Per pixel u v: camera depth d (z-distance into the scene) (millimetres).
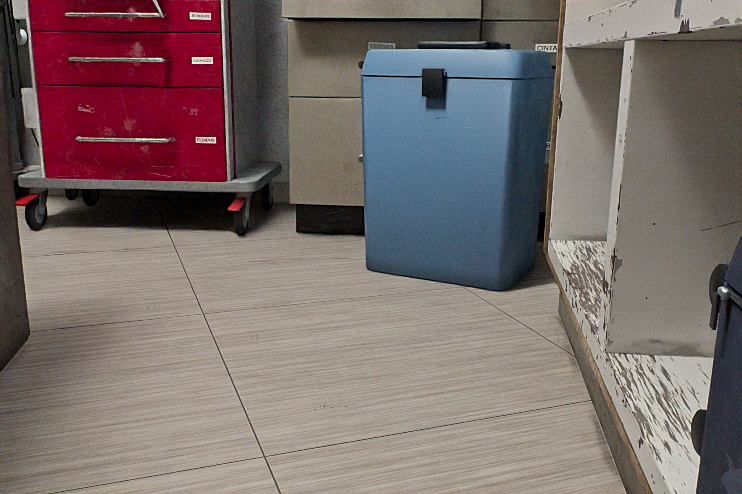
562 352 1345
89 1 2065
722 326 566
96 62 2105
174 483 919
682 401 796
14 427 1053
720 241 877
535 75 1634
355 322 1488
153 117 2132
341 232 2240
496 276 1687
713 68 832
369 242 1826
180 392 1168
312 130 2106
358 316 1523
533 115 1670
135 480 924
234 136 2178
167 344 1363
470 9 1918
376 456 986
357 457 983
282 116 2636
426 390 1185
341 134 2099
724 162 855
